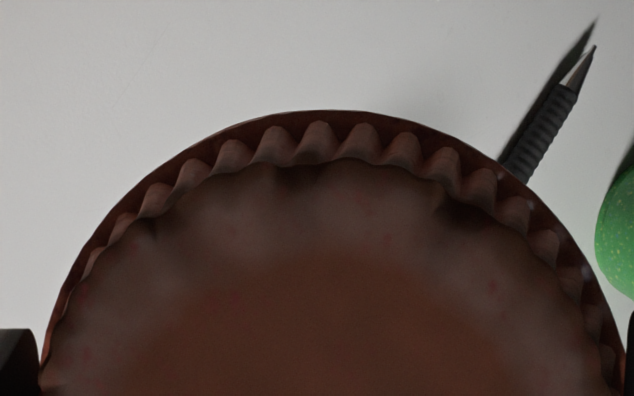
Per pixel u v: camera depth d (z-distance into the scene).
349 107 0.321
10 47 0.257
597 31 0.374
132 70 0.278
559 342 0.108
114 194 0.285
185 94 0.289
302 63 0.307
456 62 0.340
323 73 0.313
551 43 0.363
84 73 0.271
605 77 0.383
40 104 0.266
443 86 0.340
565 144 0.380
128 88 0.279
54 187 0.274
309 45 0.307
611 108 0.390
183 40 0.284
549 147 0.376
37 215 0.274
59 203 0.276
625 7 0.380
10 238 0.271
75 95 0.271
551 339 0.108
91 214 0.283
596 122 0.387
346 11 0.311
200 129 0.294
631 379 0.129
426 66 0.334
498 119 0.358
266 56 0.300
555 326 0.108
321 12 0.306
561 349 0.107
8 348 0.122
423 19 0.328
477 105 0.351
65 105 0.270
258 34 0.297
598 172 0.395
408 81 0.331
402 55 0.327
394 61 0.326
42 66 0.264
